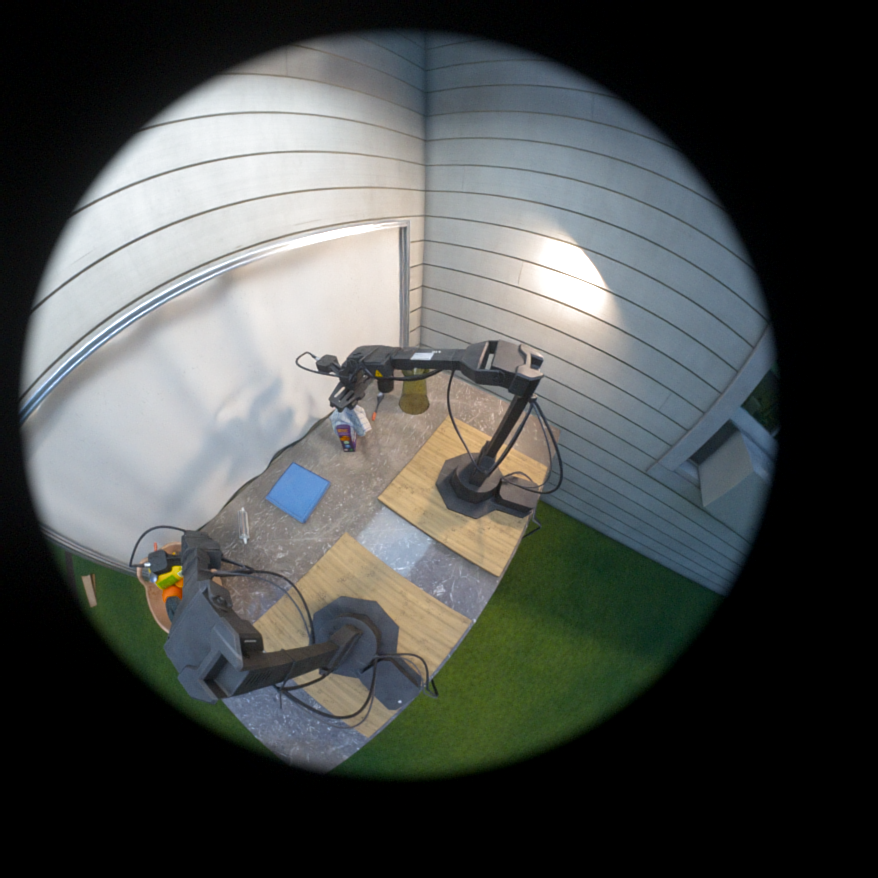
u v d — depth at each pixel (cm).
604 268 53.9
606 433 85.7
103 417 25.7
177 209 24.4
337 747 17.5
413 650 37.0
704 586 59.0
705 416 46.3
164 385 37.3
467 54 22.8
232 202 32.4
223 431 54.1
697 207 19.9
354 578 49.5
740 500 31.0
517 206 59.2
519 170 49.8
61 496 17.2
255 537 56.1
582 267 58.8
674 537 74.9
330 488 68.5
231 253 39.1
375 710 25.7
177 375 38.8
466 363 37.1
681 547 72.1
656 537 85.2
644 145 19.6
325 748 16.8
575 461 105.7
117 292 22.7
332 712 24.5
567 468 111.7
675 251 33.5
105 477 27.9
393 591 47.4
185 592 17.1
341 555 53.5
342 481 70.2
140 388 32.4
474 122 44.1
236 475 64.0
